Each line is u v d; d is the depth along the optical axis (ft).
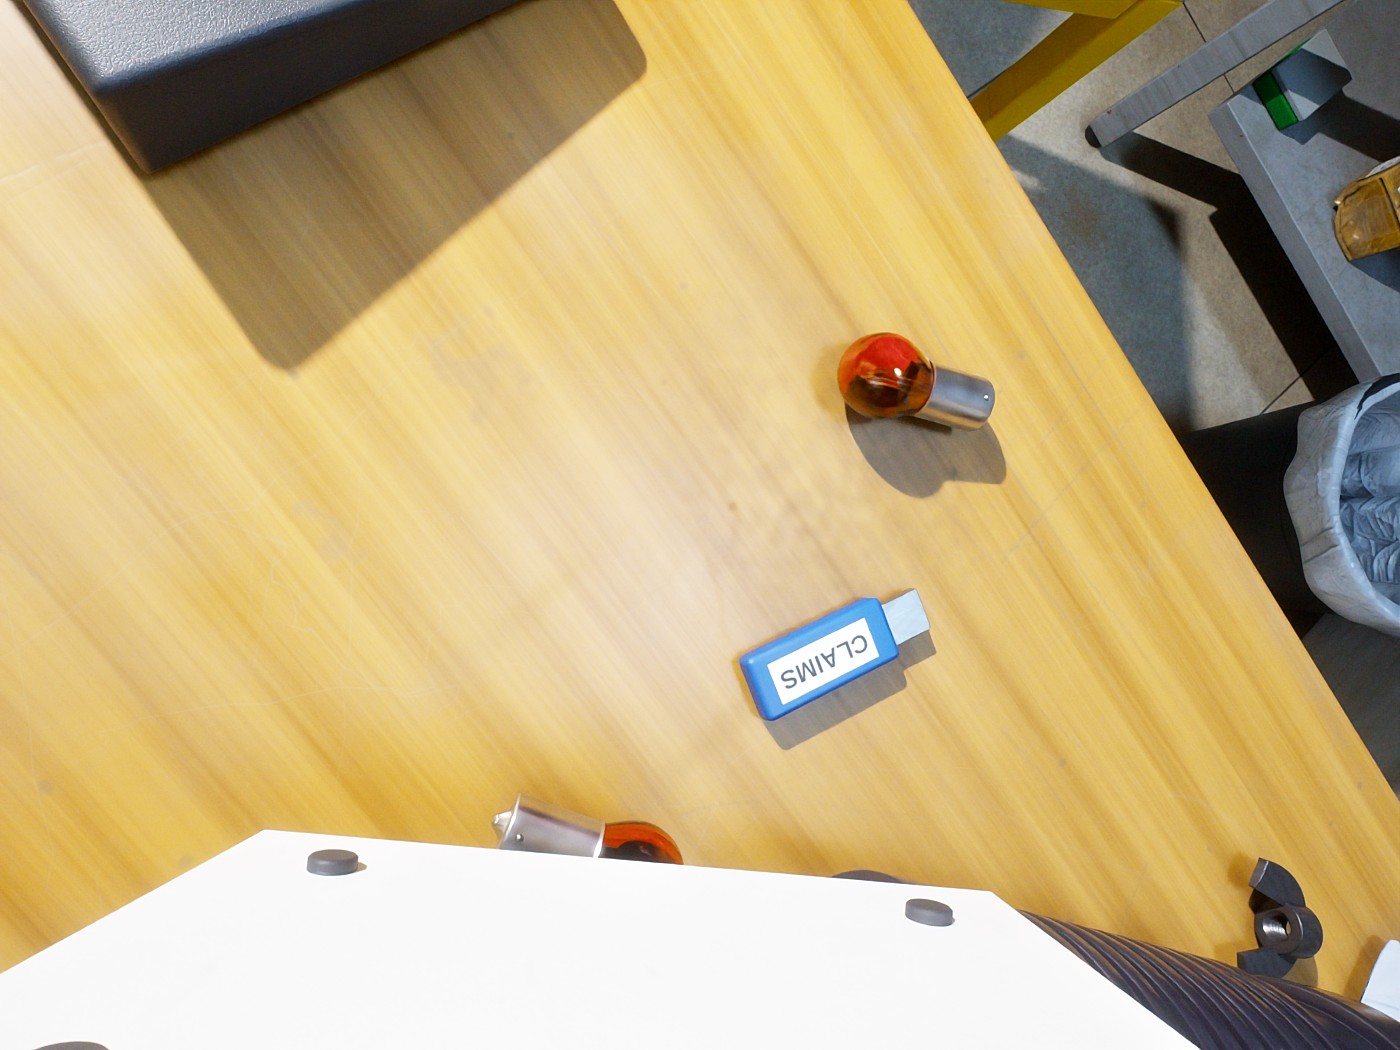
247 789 0.646
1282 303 4.242
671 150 0.768
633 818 0.731
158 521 0.637
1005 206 0.870
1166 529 0.911
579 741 0.720
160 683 0.633
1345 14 3.580
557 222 0.735
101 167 0.637
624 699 0.733
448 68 0.714
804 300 0.800
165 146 0.609
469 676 0.697
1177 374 4.029
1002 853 0.834
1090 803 0.867
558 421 0.727
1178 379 4.029
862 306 0.817
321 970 0.263
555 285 0.732
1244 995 0.632
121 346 0.635
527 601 0.713
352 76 0.668
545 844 0.654
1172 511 0.914
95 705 0.620
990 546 0.846
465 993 0.257
